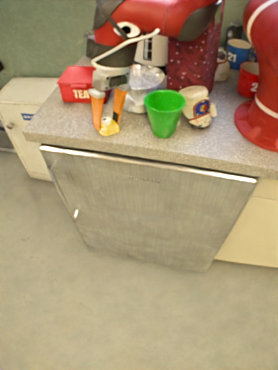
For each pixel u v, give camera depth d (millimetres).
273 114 621
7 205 1652
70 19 1000
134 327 1243
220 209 835
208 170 716
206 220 908
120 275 1403
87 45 562
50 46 1136
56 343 1187
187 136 698
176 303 1310
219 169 684
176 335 1212
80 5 936
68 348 1174
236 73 867
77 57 1171
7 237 1528
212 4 397
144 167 745
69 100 777
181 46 602
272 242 1031
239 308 1275
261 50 410
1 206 1648
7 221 1588
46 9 968
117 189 866
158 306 1304
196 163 685
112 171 792
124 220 1038
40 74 1292
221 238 996
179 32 456
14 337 1193
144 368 1115
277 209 838
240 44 855
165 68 815
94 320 1264
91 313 1286
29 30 1070
